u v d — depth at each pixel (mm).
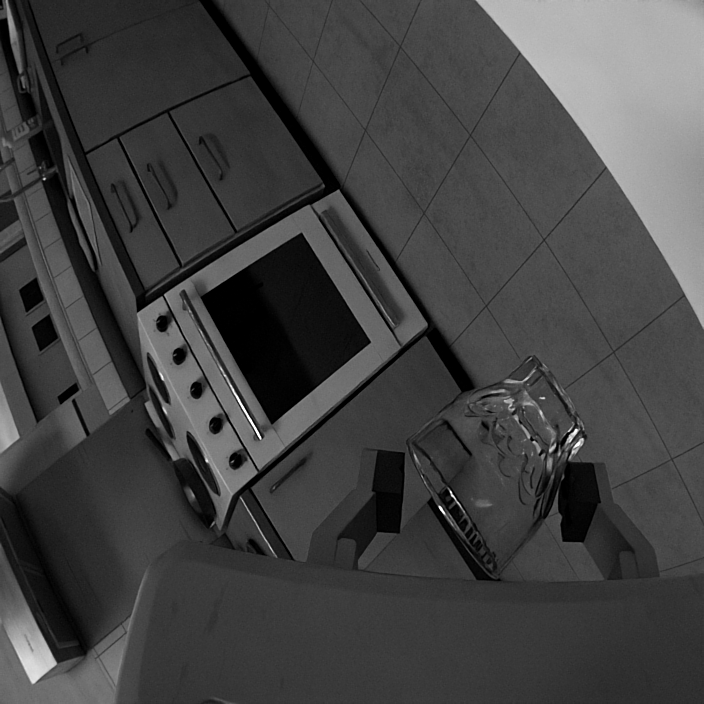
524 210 1372
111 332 1951
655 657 102
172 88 1747
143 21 1819
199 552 131
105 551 1670
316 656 111
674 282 1092
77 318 1922
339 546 142
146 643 110
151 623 114
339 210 1855
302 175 1817
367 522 159
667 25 307
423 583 125
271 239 1695
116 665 1535
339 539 146
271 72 1982
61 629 1340
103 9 1768
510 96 1245
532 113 1218
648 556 132
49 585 1493
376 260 1836
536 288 1453
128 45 1746
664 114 344
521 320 1548
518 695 102
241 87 1867
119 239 1464
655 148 363
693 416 1176
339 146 1863
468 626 115
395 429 1604
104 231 1469
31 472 1644
